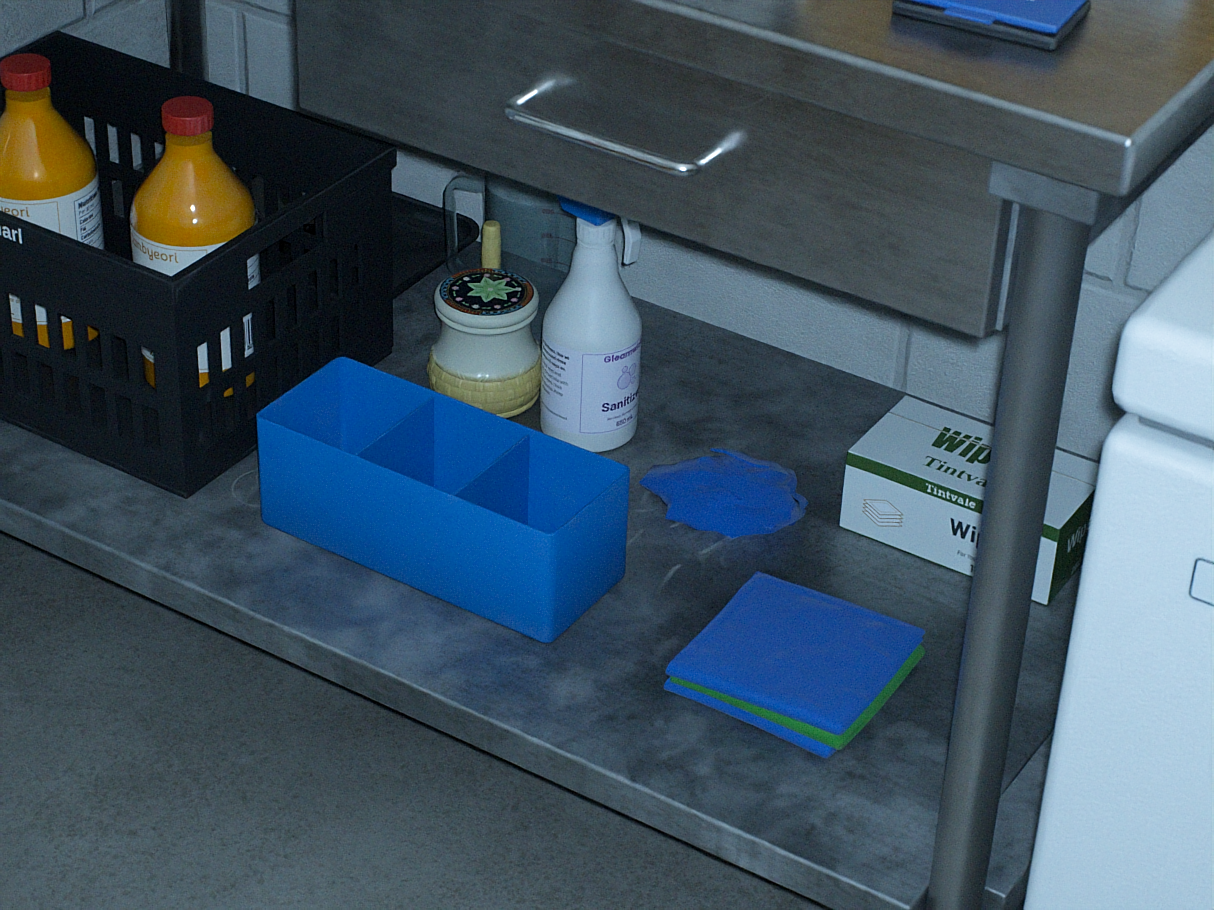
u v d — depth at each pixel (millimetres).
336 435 2279
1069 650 1509
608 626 2121
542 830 2283
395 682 2058
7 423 2335
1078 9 1563
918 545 2210
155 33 2793
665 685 2050
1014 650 1725
